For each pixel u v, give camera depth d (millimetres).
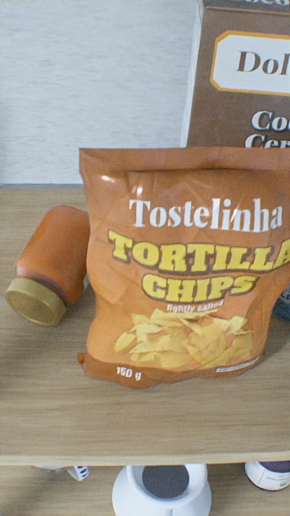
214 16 574
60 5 685
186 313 565
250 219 507
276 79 618
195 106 641
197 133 663
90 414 635
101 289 563
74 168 841
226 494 913
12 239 775
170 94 772
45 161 830
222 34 586
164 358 612
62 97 766
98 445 615
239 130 660
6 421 624
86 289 735
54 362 671
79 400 645
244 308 577
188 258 528
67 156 827
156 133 810
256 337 616
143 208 503
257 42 591
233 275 543
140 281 550
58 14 692
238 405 652
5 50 718
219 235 518
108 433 623
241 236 514
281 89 626
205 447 620
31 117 783
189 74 668
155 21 705
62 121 790
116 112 785
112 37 716
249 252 524
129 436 623
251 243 517
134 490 808
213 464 942
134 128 803
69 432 621
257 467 886
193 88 631
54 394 647
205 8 573
